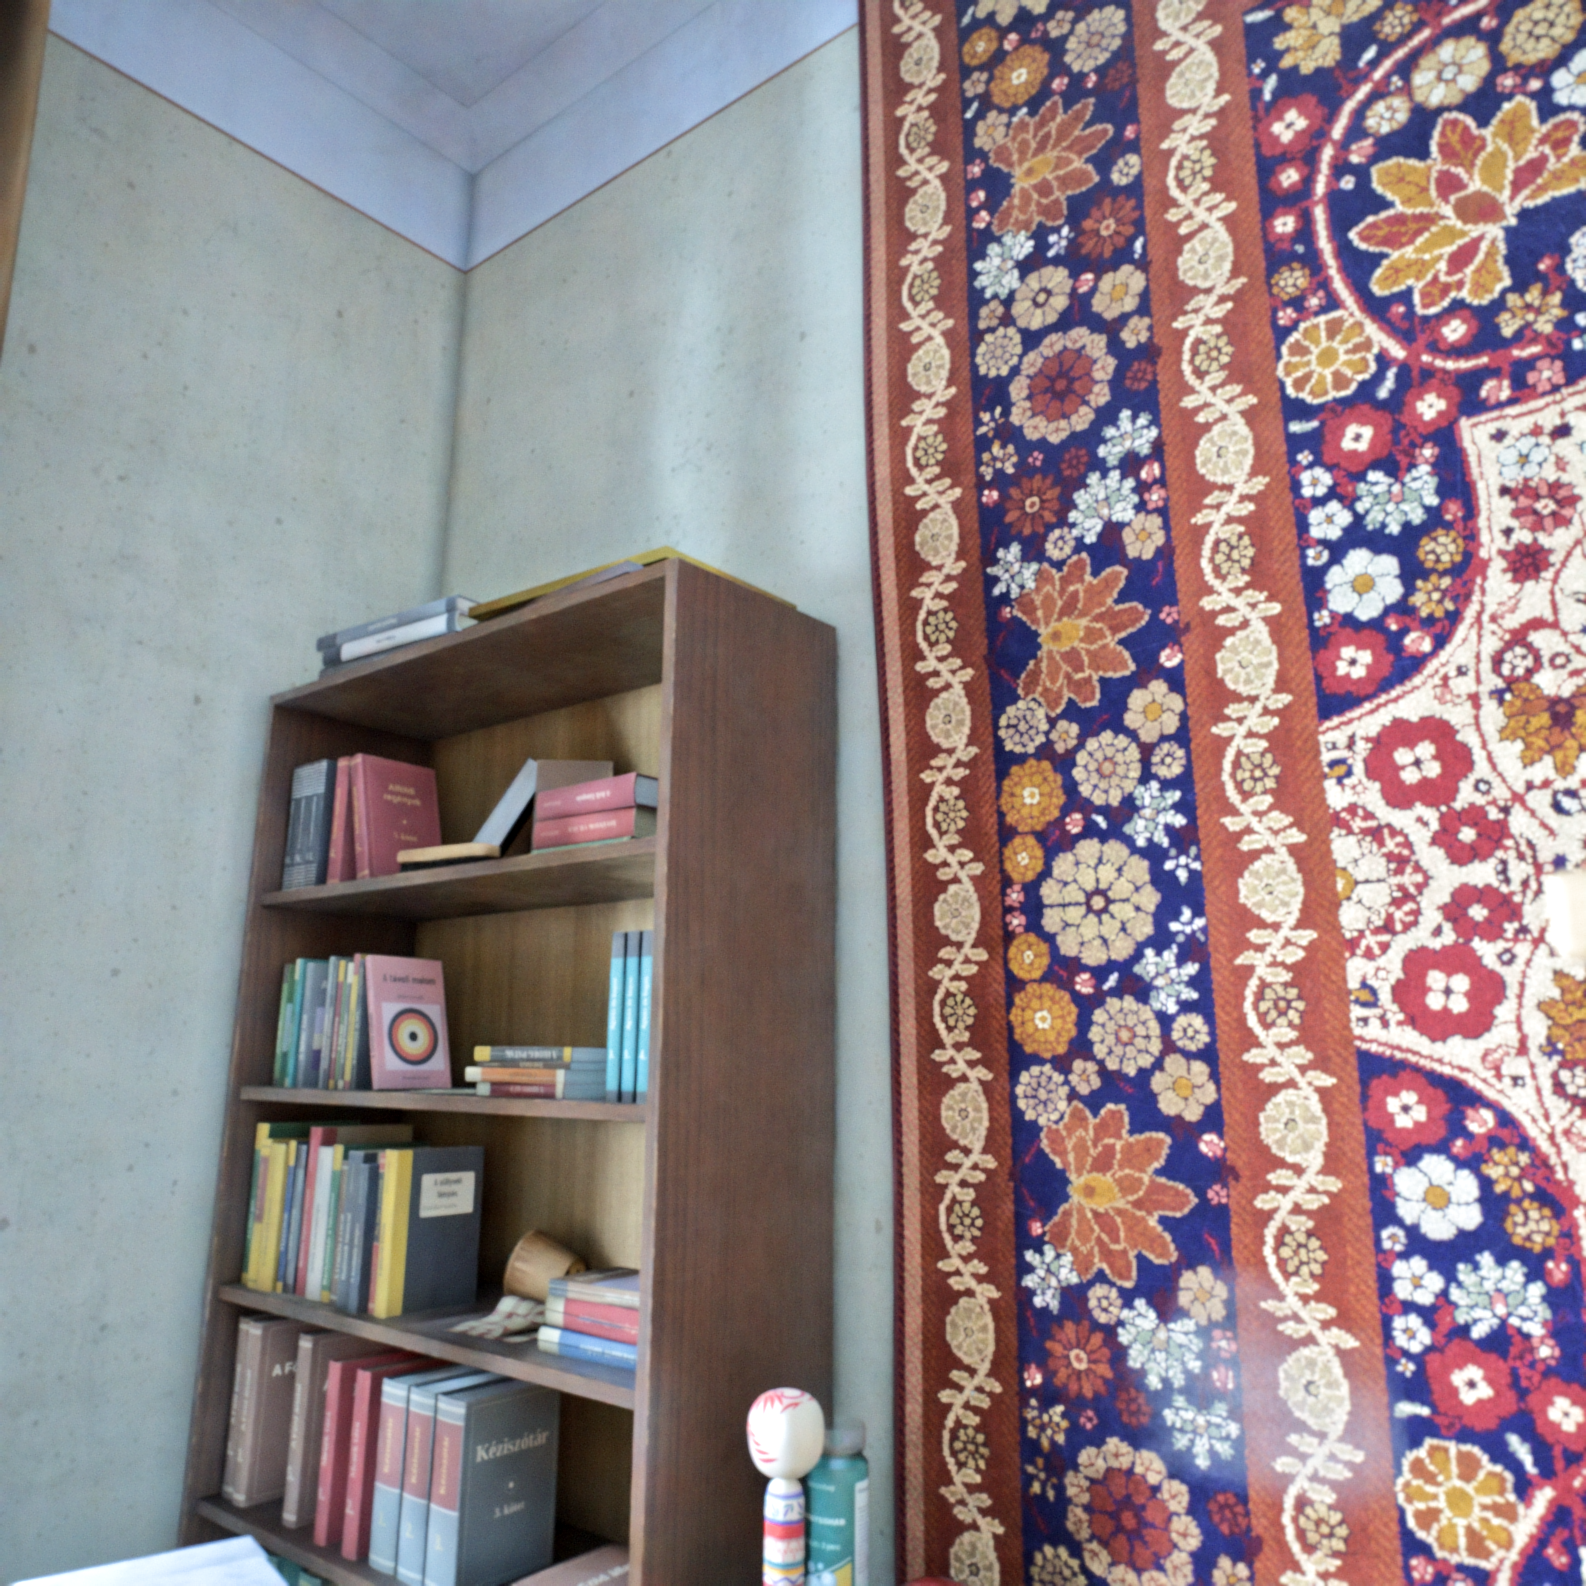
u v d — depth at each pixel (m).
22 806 1.718
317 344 2.176
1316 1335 1.121
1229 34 1.419
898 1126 1.446
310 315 2.173
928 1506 1.336
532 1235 1.692
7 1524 1.595
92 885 1.775
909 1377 1.379
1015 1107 1.359
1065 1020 1.334
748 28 2.019
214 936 1.900
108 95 1.945
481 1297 1.728
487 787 2.066
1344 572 1.228
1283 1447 1.120
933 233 1.661
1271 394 1.309
